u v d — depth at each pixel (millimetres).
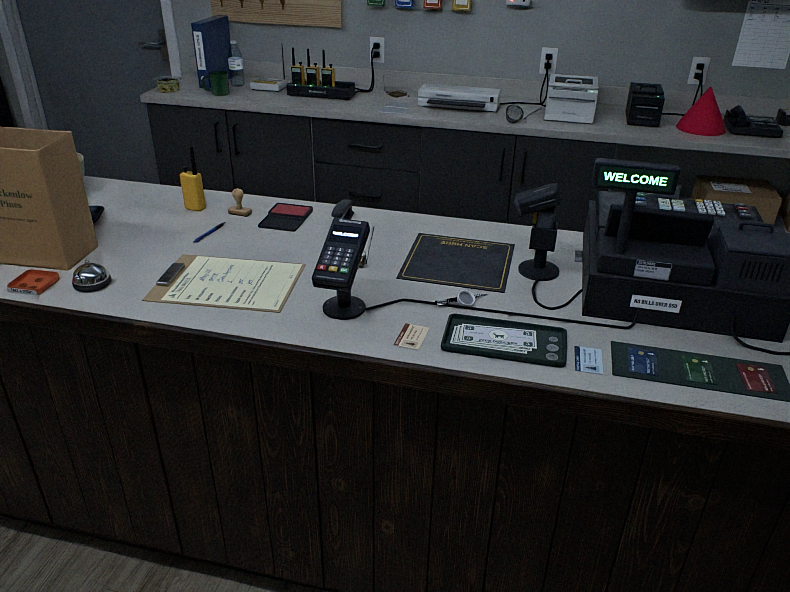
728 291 1389
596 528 1488
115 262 1678
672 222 1429
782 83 2880
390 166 3012
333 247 1423
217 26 3194
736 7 2782
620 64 2995
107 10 3523
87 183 2119
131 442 1719
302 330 1432
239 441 1623
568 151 2772
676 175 1317
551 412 1361
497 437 1422
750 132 2692
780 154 2581
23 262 1647
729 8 2790
